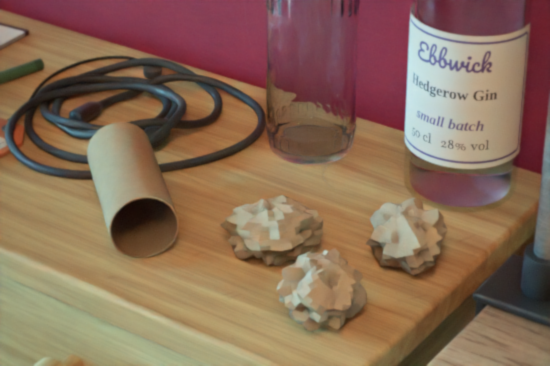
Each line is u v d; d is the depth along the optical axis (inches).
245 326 31.62
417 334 32.07
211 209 36.01
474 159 34.95
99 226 35.27
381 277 33.34
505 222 35.50
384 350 30.93
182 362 32.82
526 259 30.48
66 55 44.09
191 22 44.14
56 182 37.17
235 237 33.87
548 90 37.75
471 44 33.49
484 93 34.11
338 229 35.20
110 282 33.10
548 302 30.58
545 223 29.94
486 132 34.64
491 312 30.69
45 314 35.14
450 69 33.93
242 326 31.61
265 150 38.72
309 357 30.62
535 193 36.76
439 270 33.60
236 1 42.76
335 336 31.30
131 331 32.68
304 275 31.13
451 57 33.78
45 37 45.31
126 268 33.63
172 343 32.00
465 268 33.68
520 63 34.29
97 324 34.08
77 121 39.15
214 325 31.64
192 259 33.99
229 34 43.45
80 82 41.71
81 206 36.10
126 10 45.54
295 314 30.78
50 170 37.32
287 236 32.88
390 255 32.68
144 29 45.42
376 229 33.11
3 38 44.83
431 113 34.76
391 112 41.10
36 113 40.63
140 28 45.50
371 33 40.38
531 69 37.79
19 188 36.88
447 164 35.13
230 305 32.32
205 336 31.35
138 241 34.58
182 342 31.79
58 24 47.63
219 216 35.71
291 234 32.91
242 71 43.74
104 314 33.00
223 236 34.89
